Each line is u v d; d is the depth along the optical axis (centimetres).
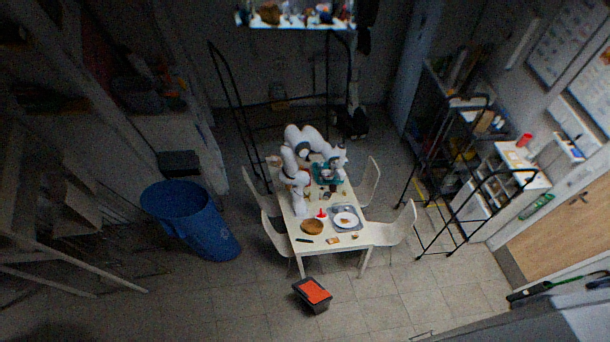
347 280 259.2
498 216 237.5
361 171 309.0
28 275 177.0
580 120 174.2
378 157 319.3
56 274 233.0
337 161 156.3
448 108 233.5
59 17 141.3
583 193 184.6
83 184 186.6
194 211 219.2
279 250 212.6
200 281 244.0
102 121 162.6
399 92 305.7
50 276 231.9
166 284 239.8
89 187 174.8
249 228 268.1
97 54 171.7
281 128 319.7
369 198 235.3
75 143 173.0
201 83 290.4
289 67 292.6
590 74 162.4
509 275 273.1
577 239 198.7
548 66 183.1
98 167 193.0
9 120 148.5
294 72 298.3
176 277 243.0
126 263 242.8
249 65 283.8
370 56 296.7
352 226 189.5
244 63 281.2
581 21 159.3
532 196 213.4
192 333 227.4
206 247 221.0
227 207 274.1
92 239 245.6
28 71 133.4
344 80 316.5
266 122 320.6
